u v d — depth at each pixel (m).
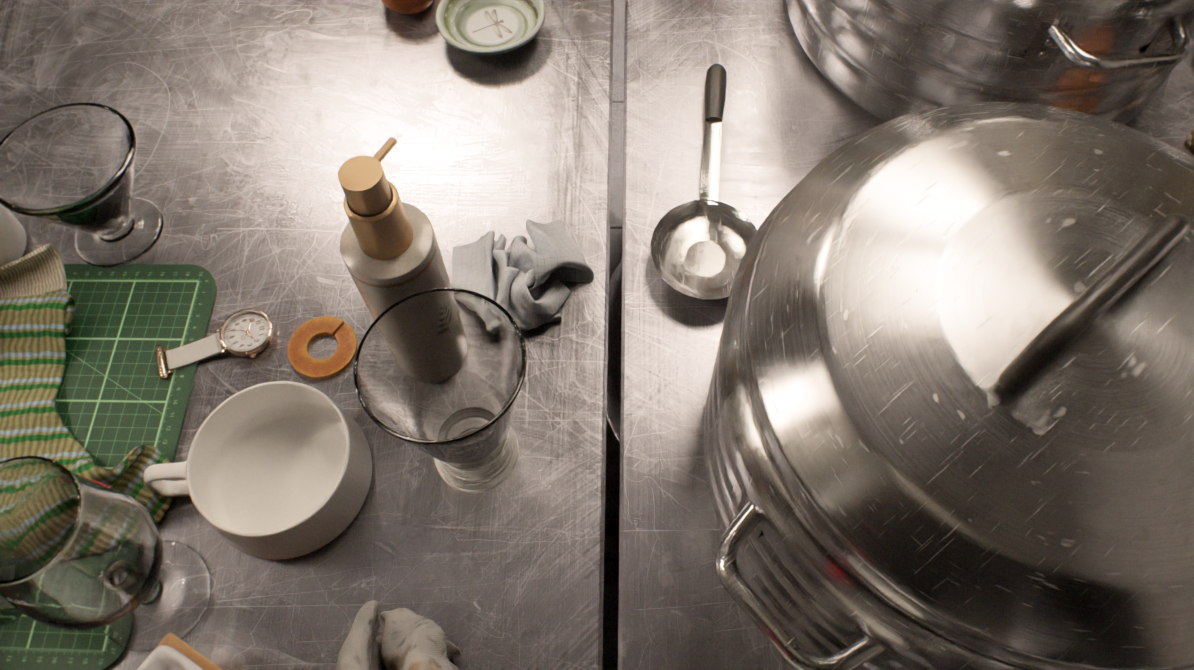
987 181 0.475
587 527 0.591
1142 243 0.409
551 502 0.599
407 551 0.583
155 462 0.602
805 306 0.451
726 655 0.553
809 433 0.428
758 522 0.478
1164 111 0.760
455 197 0.717
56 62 0.789
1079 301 0.394
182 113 0.760
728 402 0.480
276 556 0.568
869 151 0.504
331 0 0.824
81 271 0.681
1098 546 0.387
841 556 0.427
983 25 0.622
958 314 0.435
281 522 0.587
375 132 0.749
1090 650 0.385
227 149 0.741
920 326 0.433
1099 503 0.393
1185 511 0.392
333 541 0.586
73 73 0.783
